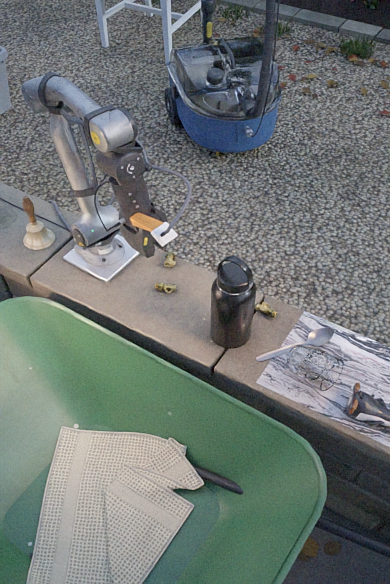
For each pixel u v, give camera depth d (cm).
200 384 120.8
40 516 126.4
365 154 242.6
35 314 136.6
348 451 126.7
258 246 209.7
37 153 247.6
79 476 131.9
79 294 138.9
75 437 138.1
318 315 189.1
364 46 296.3
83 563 120.0
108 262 142.4
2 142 253.1
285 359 125.8
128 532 122.5
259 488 120.6
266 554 104.4
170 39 282.0
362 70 285.1
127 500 127.1
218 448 125.3
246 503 123.0
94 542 122.7
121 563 118.5
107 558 120.6
